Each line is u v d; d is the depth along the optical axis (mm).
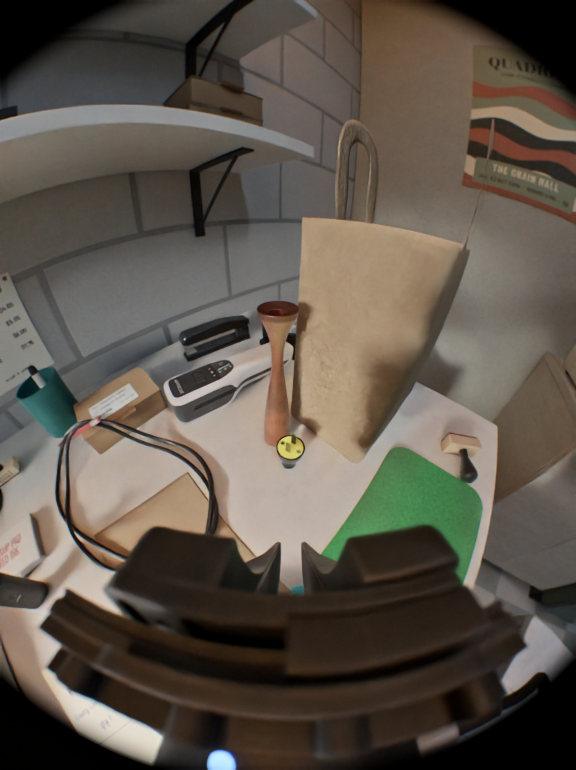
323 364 221
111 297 342
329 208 675
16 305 205
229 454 272
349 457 255
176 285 439
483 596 438
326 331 198
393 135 478
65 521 166
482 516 182
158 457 261
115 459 250
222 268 506
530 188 286
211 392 293
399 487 229
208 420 314
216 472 251
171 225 359
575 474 226
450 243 91
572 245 268
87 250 267
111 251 300
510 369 610
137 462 252
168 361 429
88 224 245
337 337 191
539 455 340
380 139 517
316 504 222
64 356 311
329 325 192
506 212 389
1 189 89
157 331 456
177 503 215
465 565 143
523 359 556
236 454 272
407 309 131
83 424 227
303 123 398
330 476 249
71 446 255
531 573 344
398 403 237
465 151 364
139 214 302
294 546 186
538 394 452
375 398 187
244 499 226
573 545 216
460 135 338
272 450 278
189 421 295
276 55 213
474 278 586
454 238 568
